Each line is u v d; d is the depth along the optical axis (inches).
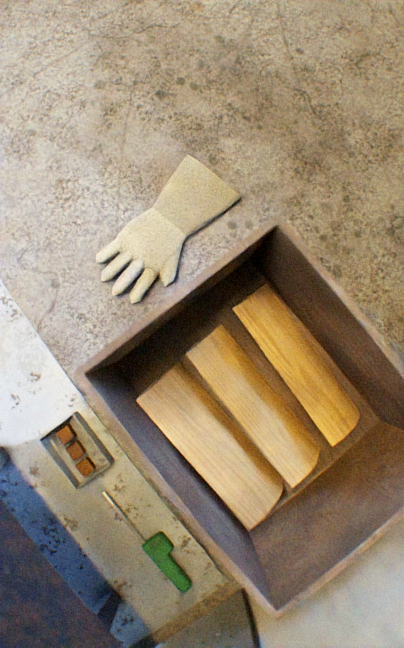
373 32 33.27
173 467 21.58
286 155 31.14
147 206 30.44
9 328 28.78
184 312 28.67
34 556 20.36
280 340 25.54
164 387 25.30
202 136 31.40
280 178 30.82
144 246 28.74
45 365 28.36
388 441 24.36
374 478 21.98
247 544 23.02
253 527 26.21
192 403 25.44
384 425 26.46
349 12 33.63
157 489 27.11
